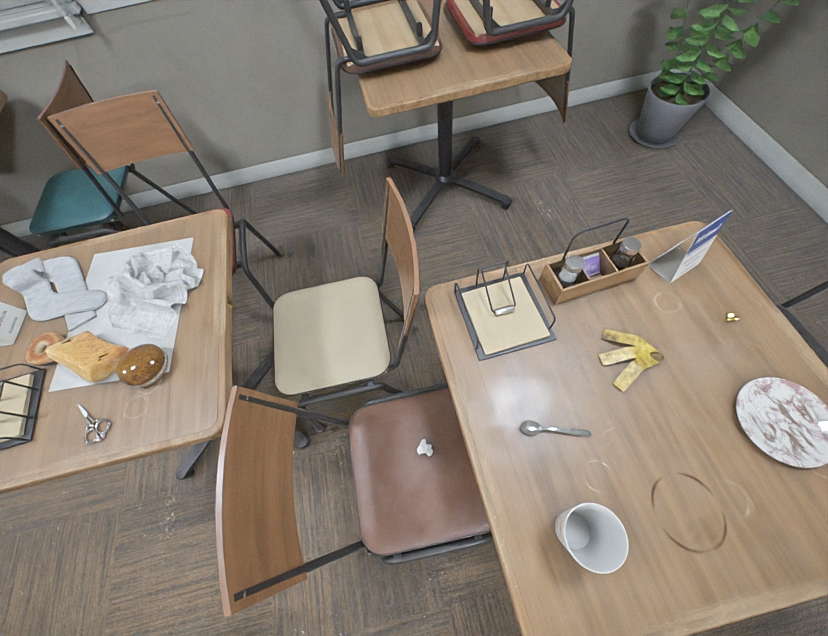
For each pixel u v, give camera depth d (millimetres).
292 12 1528
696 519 607
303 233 1968
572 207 1889
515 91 2085
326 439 1458
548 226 1847
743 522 599
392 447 965
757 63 1837
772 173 1878
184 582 1276
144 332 868
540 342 767
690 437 664
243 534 596
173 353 838
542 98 2159
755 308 766
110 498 1426
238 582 548
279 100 1824
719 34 1489
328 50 1449
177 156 1952
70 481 1470
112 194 1549
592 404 706
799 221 1732
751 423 660
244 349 1676
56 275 966
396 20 1323
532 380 737
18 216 2038
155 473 1455
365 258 1855
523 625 565
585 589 577
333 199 2065
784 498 610
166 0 1404
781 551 578
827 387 683
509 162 2078
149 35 1484
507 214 1906
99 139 1219
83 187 1559
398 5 1372
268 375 1606
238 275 1875
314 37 1625
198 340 848
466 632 1148
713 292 791
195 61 1598
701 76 1704
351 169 2166
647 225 1797
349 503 1345
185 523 1362
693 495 623
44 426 783
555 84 1627
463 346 784
